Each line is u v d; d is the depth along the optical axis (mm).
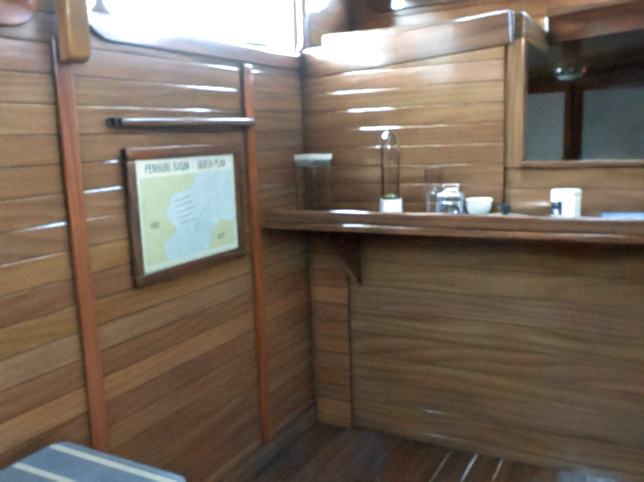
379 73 2067
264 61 1983
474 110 1938
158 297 1626
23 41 1245
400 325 2195
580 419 1948
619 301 1838
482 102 1922
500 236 1649
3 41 1206
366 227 1833
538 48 2078
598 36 2142
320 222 1907
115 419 1512
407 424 2247
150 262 1585
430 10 2405
